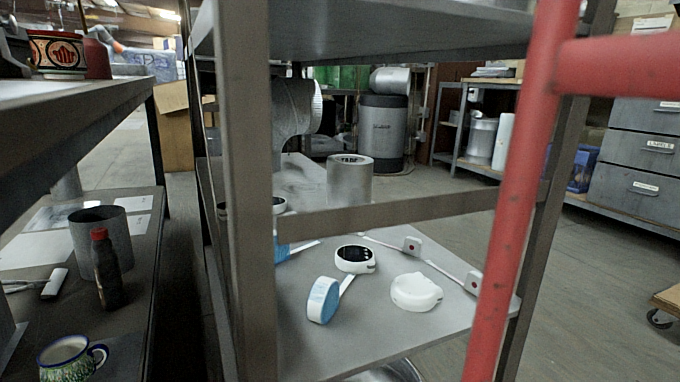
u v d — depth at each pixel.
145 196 1.786
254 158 0.268
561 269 1.657
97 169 2.948
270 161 0.275
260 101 0.257
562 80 0.211
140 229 1.415
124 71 1.463
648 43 0.163
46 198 1.701
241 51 0.240
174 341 1.109
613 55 0.180
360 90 3.400
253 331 0.319
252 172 0.271
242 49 0.240
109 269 0.898
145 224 1.462
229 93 0.246
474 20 0.334
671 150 1.712
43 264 1.135
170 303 1.290
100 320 0.896
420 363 1.066
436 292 0.513
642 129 1.811
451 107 3.633
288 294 0.531
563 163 0.445
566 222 2.242
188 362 1.032
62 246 1.254
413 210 0.363
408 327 0.471
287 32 0.490
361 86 3.405
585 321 1.293
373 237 0.736
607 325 1.276
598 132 2.698
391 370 0.881
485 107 3.671
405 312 0.502
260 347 0.328
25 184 0.285
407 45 0.593
